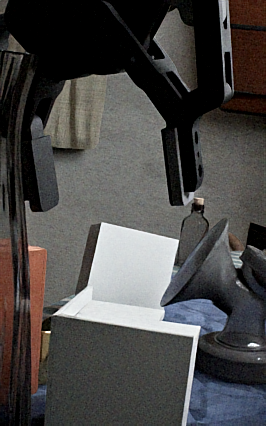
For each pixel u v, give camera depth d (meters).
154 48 0.316
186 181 0.308
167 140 0.302
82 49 0.304
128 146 1.777
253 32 1.416
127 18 0.293
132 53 0.291
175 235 1.748
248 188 1.672
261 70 1.423
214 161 1.698
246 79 1.440
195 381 0.481
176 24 1.707
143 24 0.292
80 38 0.303
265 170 1.653
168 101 0.296
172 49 1.716
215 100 0.289
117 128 1.785
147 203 1.769
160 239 0.594
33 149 0.328
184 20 0.291
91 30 0.300
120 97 1.776
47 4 0.304
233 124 1.674
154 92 0.297
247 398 0.455
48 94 0.329
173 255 0.596
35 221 1.891
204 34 0.282
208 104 0.290
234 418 0.417
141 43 0.298
